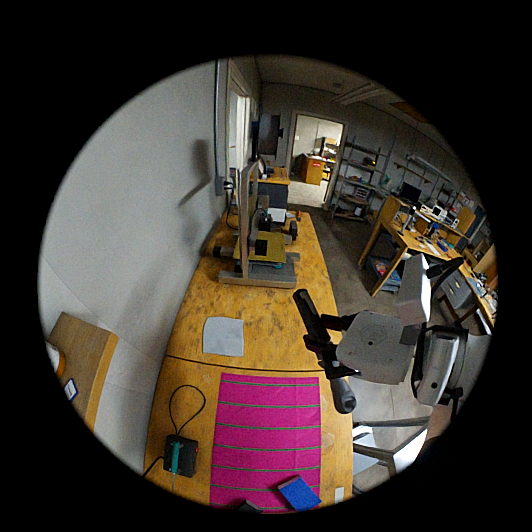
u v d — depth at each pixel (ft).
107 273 0.861
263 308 2.247
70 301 0.537
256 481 0.877
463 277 3.910
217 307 2.197
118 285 0.989
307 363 1.787
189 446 0.962
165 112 0.905
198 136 1.728
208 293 2.333
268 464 1.018
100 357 0.401
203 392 1.475
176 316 2.054
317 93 5.418
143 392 1.176
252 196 2.601
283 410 1.422
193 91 1.102
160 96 0.718
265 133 1.303
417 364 0.401
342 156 8.431
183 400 1.377
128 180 0.871
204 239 2.905
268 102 6.158
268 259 2.392
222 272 2.386
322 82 4.189
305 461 1.038
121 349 0.986
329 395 1.534
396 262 4.854
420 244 4.537
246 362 1.755
